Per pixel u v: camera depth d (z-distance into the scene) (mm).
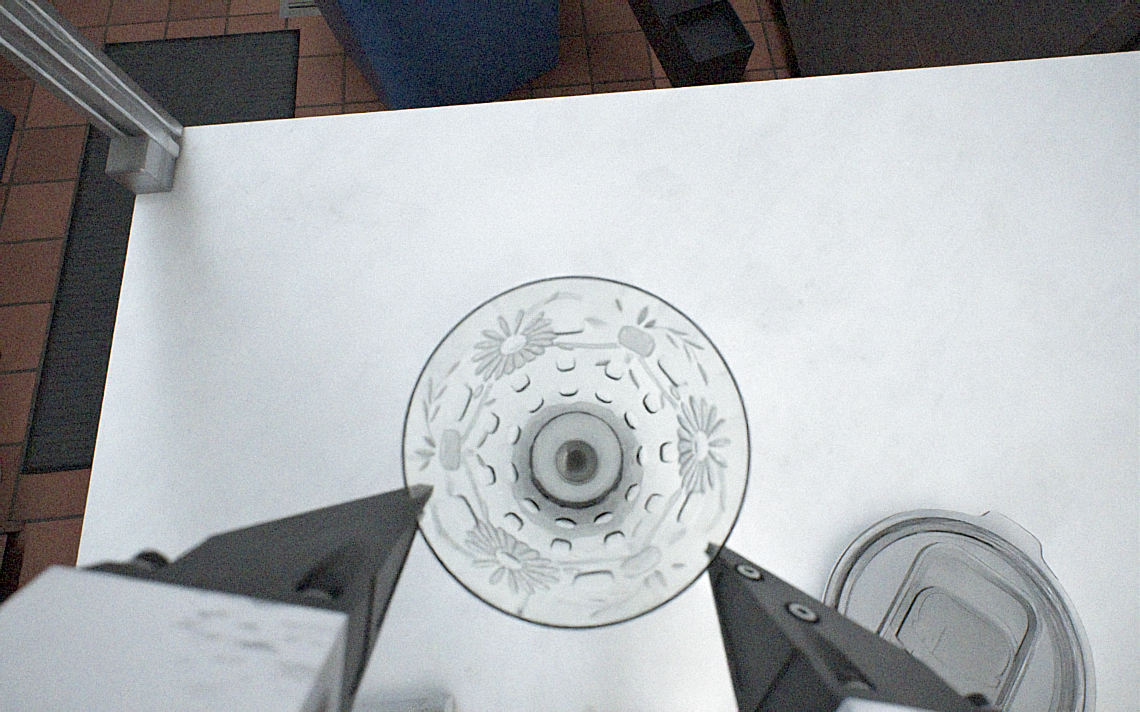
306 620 73
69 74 299
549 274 350
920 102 390
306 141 380
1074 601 293
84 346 1062
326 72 1266
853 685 90
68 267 1112
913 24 739
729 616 129
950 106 389
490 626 290
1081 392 327
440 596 294
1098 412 324
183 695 61
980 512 307
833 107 388
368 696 280
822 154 377
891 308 343
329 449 317
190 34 1299
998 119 385
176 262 353
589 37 1297
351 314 342
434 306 344
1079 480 312
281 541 94
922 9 719
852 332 338
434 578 297
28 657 61
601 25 1307
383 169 373
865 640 109
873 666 99
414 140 380
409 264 352
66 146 1206
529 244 356
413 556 300
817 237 358
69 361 1053
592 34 1301
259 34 1290
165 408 324
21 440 1016
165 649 65
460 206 365
